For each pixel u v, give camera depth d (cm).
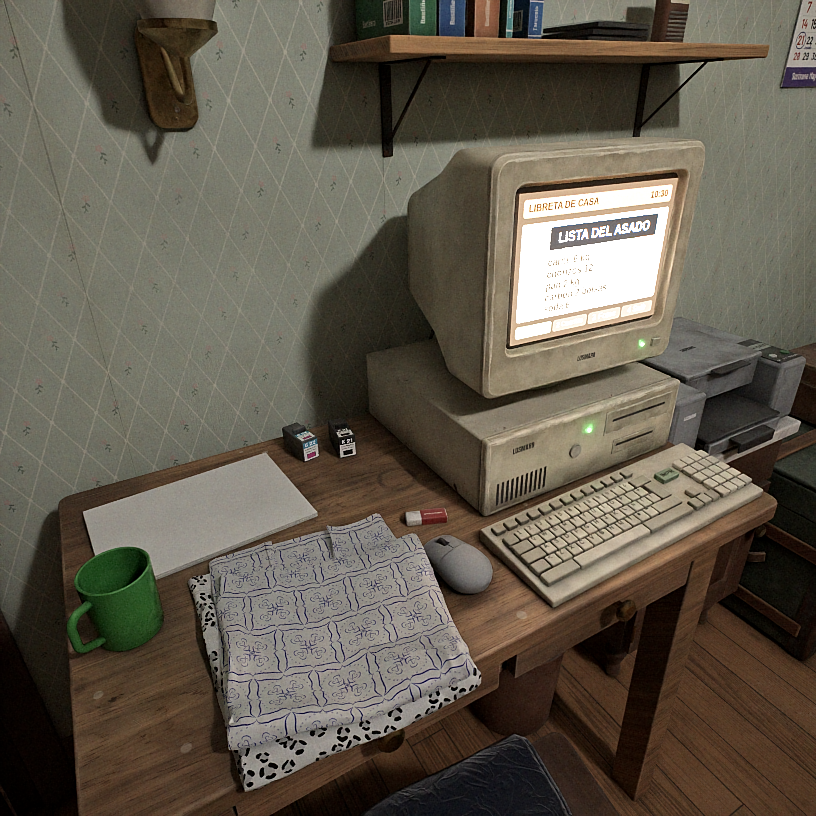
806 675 151.3
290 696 60.6
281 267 106.7
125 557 71.7
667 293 90.8
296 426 107.1
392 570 77.2
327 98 99.3
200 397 108.8
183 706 62.6
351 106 101.7
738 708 143.5
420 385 99.7
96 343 96.5
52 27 78.8
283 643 67.4
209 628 69.3
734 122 149.9
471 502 90.7
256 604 72.7
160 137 89.6
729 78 143.0
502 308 77.8
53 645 113.8
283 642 67.6
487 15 87.5
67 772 125.3
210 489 96.0
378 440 110.3
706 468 96.3
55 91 81.5
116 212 90.6
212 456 106.5
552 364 86.0
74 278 91.3
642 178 81.0
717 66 139.6
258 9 89.4
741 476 93.9
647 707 113.1
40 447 98.6
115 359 98.9
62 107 82.5
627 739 121.2
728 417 125.3
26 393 94.3
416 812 80.5
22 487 99.6
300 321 112.7
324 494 95.6
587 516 85.1
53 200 86.2
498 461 84.9
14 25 76.9
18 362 92.1
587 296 84.7
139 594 66.9
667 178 82.9
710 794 126.2
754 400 131.7
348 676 64.1
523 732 137.2
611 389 96.9
